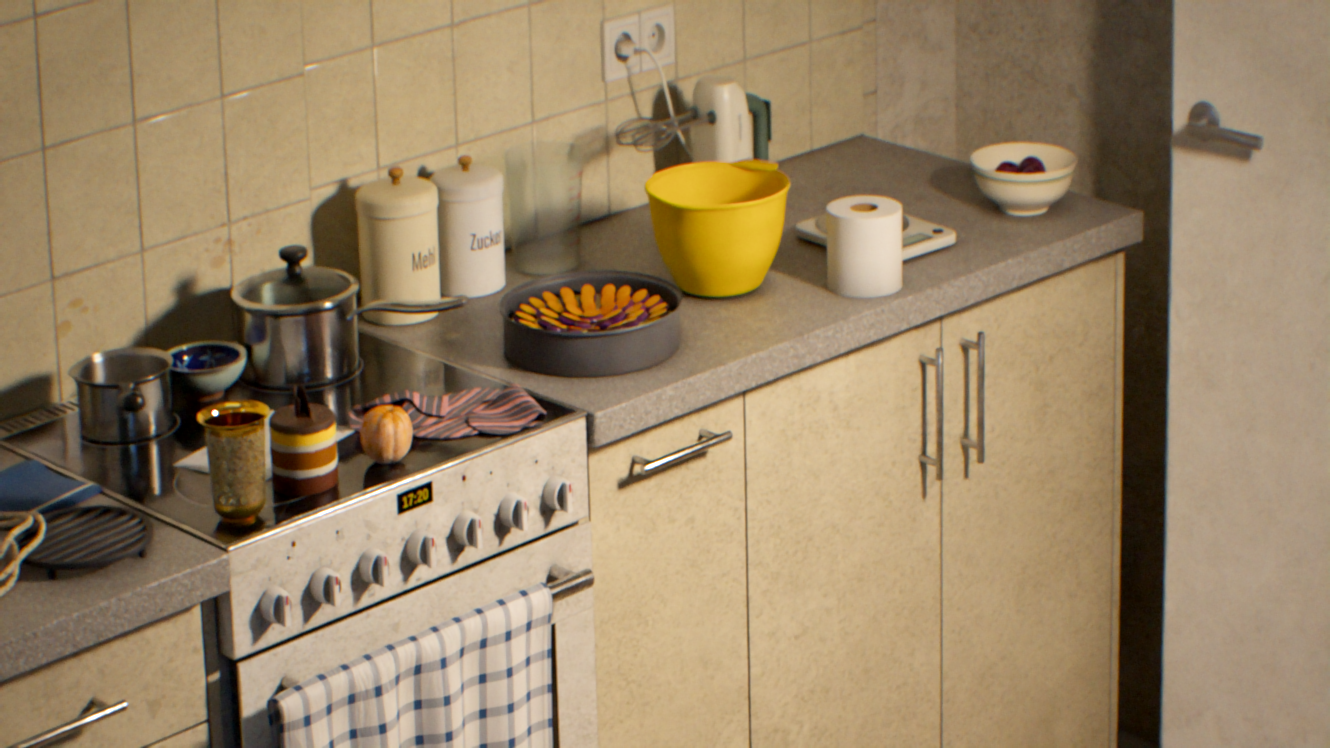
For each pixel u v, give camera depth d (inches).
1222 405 204.16
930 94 225.48
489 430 173.52
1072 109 219.69
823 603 194.13
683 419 182.90
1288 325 199.96
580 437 176.25
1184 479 207.17
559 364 180.94
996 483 202.85
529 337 181.49
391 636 169.66
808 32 215.55
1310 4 193.19
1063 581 209.53
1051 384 204.57
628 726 185.01
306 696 163.19
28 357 178.93
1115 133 217.42
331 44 188.77
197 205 184.68
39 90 175.73
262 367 180.63
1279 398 201.69
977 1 223.65
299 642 165.50
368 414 169.89
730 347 184.51
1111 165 218.33
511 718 172.79
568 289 188.25
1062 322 204.07
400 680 167.57
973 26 224.47
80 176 178.74
